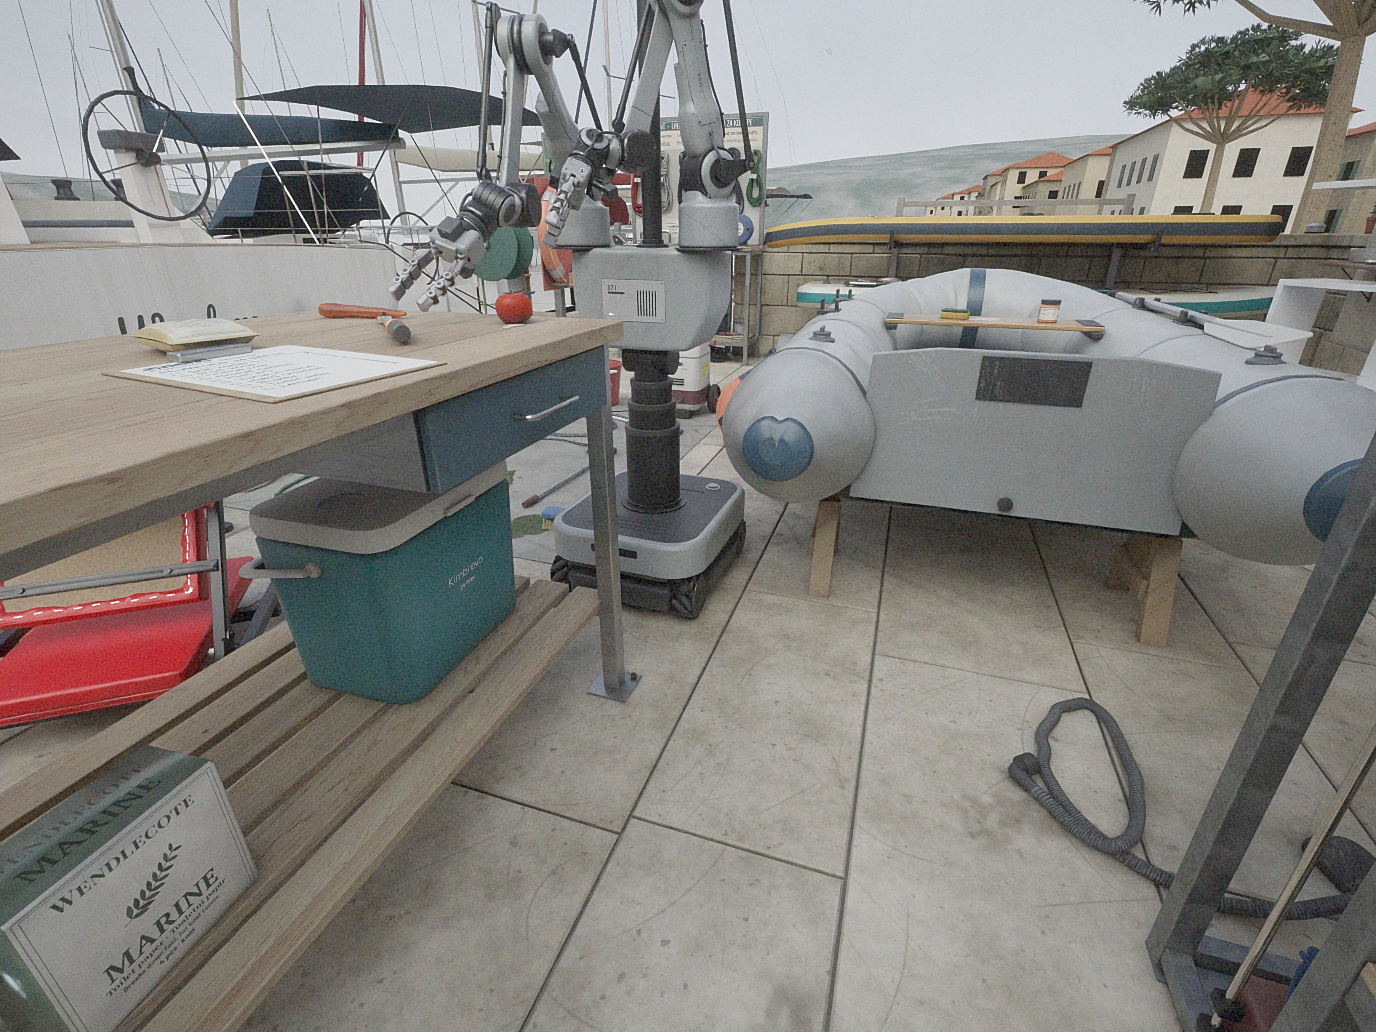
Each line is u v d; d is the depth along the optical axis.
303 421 0.596
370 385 0.702
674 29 1.356
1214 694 1.510
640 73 1.528
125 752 1.012
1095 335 2.222
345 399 0.643
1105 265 4.553
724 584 1.978
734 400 1.596
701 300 1.600
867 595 1.921
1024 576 2.027
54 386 0.695
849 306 2.589
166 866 0.688
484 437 0.880
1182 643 1.697
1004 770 1.296
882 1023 0.881
